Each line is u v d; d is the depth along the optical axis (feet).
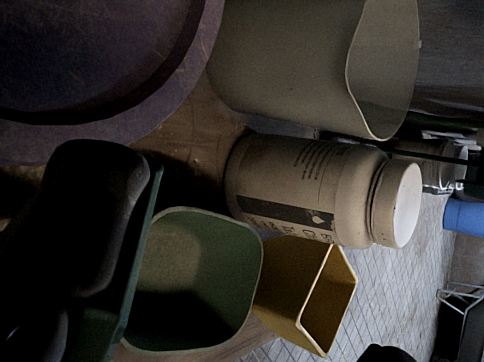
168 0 0.598
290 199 1.249
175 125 1.163
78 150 0.195
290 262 1.400
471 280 18.817
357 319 10.631
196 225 1.197
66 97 0.502
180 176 1.207
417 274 14.654
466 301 18.498
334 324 1.535
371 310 11.377
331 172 1.207
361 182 1.183
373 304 11.433
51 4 0.472
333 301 1.583
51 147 0.482
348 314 10.096
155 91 0.587
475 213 15.896
